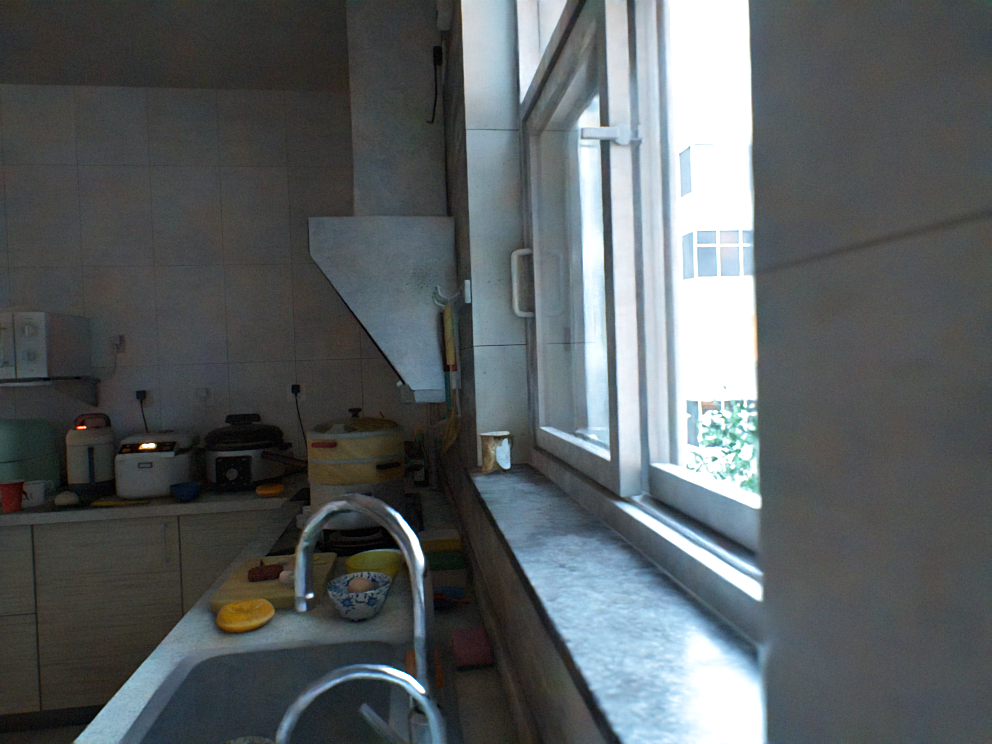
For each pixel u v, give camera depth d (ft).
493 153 4.449
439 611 4.182
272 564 5.048
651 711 1.306
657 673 1.461
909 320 0.603
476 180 4.435
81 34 8.022
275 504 8.013
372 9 6.113
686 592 1.951
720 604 1.772
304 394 9.915
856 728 0.697
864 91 0.650
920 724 0.608
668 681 1.424
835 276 0.704
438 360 5.429
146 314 9.614
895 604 0.634
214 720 3.592
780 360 0.813
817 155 0.726
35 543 7.705
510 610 3.198
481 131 4.435
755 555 1.916
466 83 4.416
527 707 2.685
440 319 5.218
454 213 5.617
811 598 0.768
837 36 0.686
